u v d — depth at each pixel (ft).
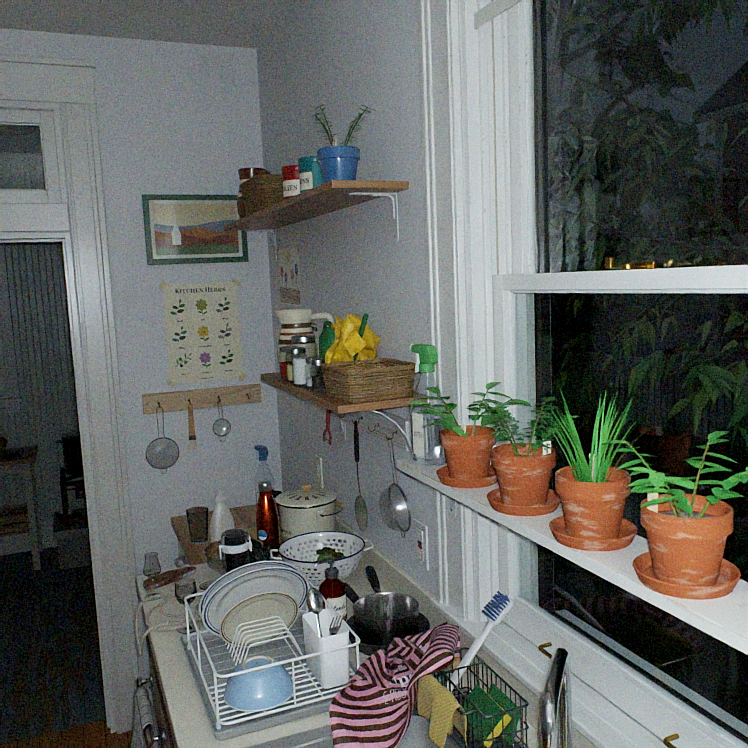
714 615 2.852
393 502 6.403
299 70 8.280
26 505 16.900
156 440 9.802
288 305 9.509
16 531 16.080
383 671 5.345
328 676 5.184
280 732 4.887
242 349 10.211
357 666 5.294
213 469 10.223
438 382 5.606
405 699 5.074
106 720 10.357
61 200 9.274
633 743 4.021
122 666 9.958
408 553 6.621
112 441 9.621
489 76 5.078
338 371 5.792
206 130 9.739
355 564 6.964
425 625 6.086
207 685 5.470
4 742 9.946
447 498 5.684
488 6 4.783
